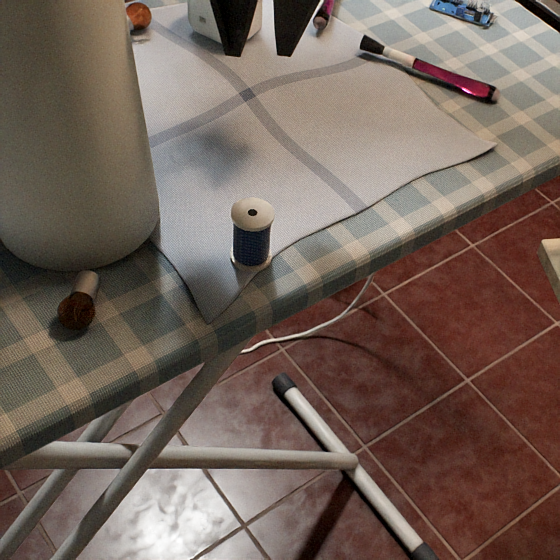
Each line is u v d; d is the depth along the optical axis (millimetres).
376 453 1550
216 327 592
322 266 639
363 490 1477
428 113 768
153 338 579
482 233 1939
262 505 1460
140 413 1542
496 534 1483
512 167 737
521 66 831
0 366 552
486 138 757
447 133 754
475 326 1765
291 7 602
